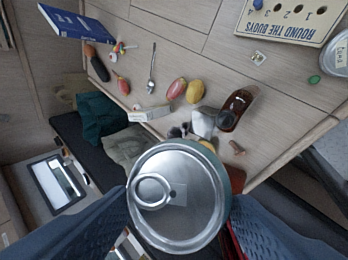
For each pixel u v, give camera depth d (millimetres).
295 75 308
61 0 937
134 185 79
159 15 458
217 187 70
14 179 1206
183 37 433
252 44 336
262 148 397
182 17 416
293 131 342
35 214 1089
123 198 82
